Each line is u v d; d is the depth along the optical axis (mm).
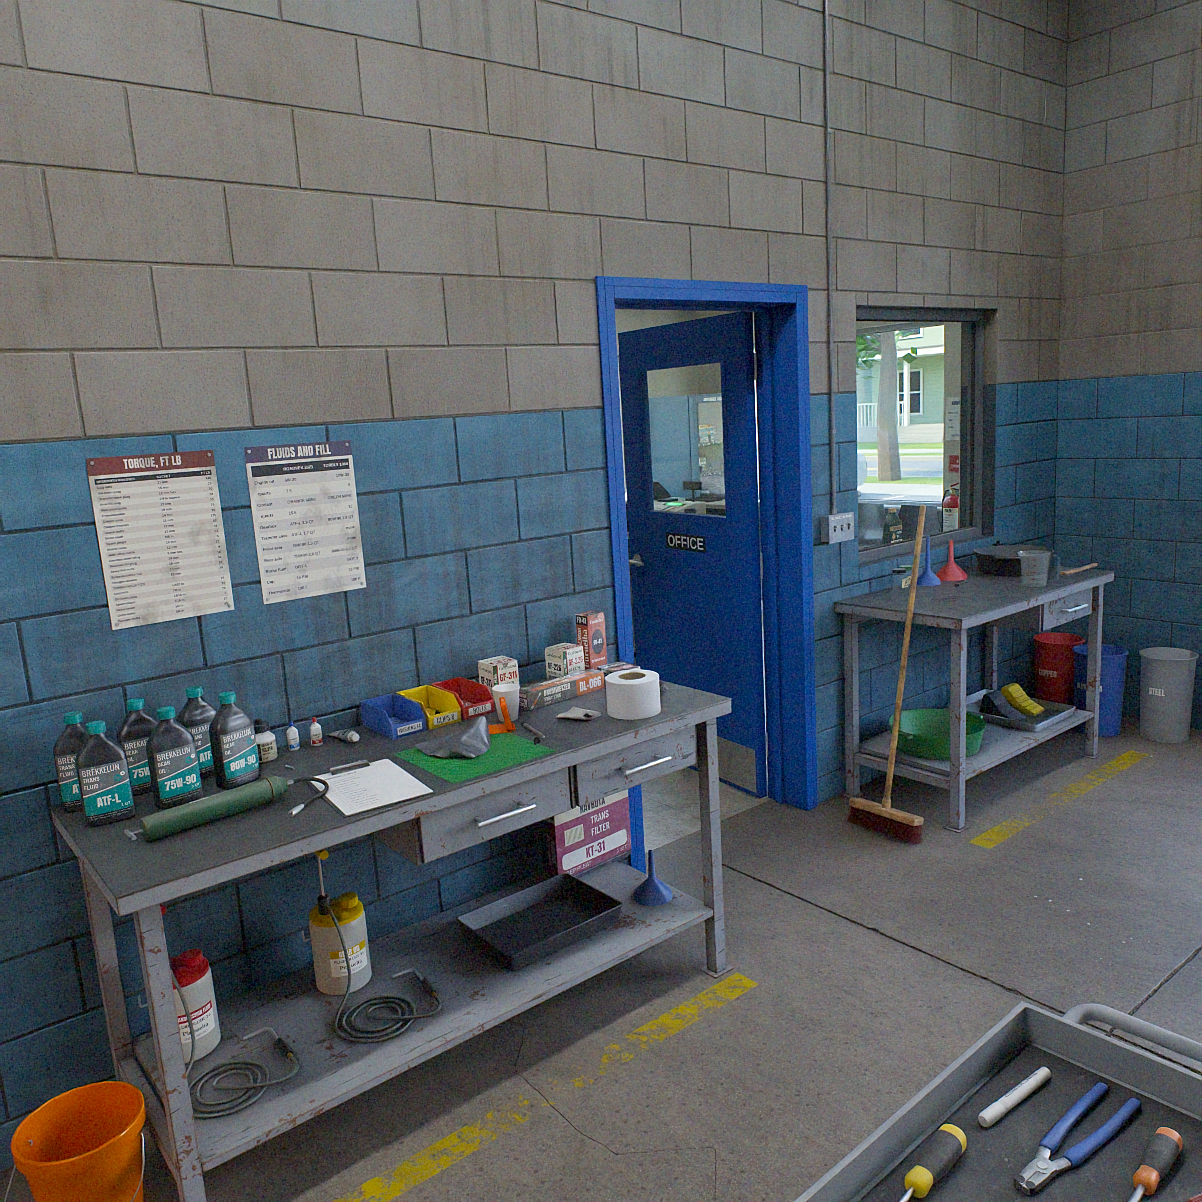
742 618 4295
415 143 2798
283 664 2731
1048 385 5129
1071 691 5153
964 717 3893
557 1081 2626
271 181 2562
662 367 4493
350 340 2744
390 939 2967
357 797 2317
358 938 2691
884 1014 2824
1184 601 4882
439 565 2998
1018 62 4629
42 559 2331
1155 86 4608
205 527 2554
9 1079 2411
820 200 3881
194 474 2522
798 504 4001
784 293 3794
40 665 2353
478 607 3102
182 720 2477
